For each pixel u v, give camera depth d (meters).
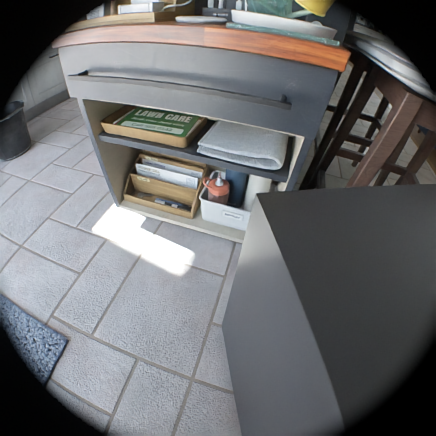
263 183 0.657
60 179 0.967
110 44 0.356
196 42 0.313
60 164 1.046
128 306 0.617
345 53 0.268
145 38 0.324
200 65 0.351
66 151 1.130
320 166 0.785
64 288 0.630
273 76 0.333
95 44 0.360
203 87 0.343
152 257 0.734
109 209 0.864
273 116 0.380
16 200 0.856
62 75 1.467
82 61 0.391
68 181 0.961
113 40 0.336
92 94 0.445
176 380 0.503
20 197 0.870
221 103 0.390
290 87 0.337
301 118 0.368
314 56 0.284
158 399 0.470
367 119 1.012
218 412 0.463
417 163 0.636
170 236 0.799
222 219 0.712
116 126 0.548
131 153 0.756
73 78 0.381
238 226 0.715
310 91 0.332
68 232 0.771
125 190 0.758
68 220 0.809
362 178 0.433
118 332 0.566
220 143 0.516
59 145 1.167
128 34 0.324
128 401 0.459
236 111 0.393
